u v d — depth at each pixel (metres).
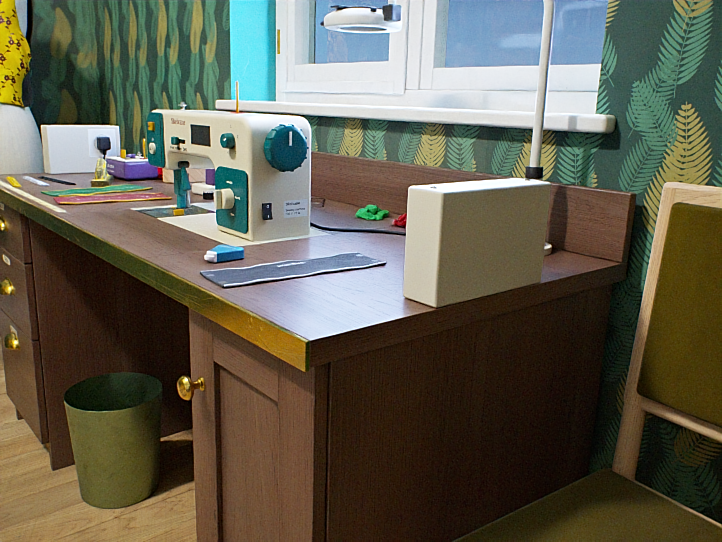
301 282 0.870
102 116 2.809
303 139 1.095
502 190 0.808
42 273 1.642
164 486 1.714
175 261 0.959
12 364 1.884
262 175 1.090
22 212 1.470
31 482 1.713
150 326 1.858
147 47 2.370
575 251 1.097
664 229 0.916
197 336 0.901
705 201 0.872
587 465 1.130
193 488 1.709
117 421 1.544
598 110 1.074
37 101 2.711
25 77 2.181
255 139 1.067
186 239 1.108
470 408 0.877
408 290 0.806
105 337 1.781
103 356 1.788
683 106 0.971
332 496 0.744
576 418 1.070
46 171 1.941
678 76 0.971
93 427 1.540
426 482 0.850
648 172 1.025
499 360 0.897
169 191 1.656
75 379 1.752
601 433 1.151
